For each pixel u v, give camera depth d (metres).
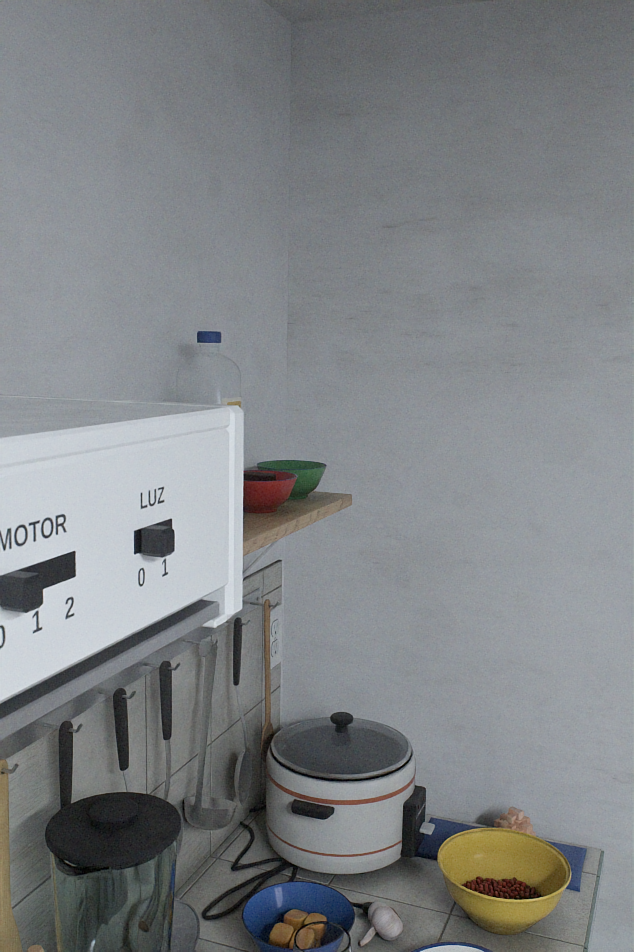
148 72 1.276
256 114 1.590
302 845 1.522
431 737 1.764
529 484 1.641
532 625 1.669
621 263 1.543
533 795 1.706
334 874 1.548
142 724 1.355
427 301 1.667
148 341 1.321
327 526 1.789
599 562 1.614
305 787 1.507
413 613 1.747
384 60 1.643
